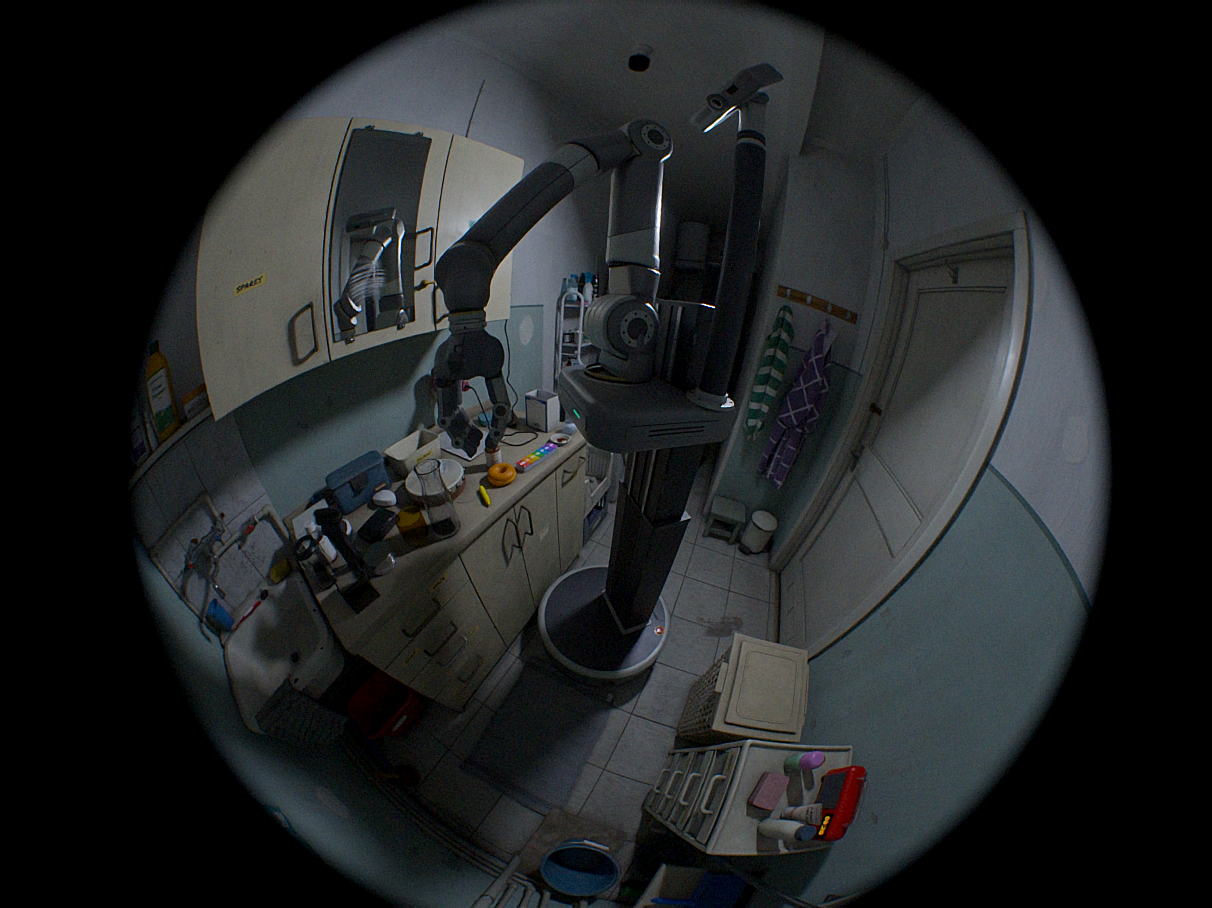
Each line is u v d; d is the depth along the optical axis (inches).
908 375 28.48
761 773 12.54
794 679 25.45
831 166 23.58
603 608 45.97
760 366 58.17
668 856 13.00
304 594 16.16
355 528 22.90
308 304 9.48
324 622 15.15
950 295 14.51
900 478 28.67
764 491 72.91
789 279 45.14
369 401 28.58
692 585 63.37
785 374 56.42
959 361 15.65
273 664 9.90
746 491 75.30
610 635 41.68
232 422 9.12
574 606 45.61
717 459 104.78
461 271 10.94
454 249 9.86
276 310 6.99
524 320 53.03
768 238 87.40
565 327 67.69
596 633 41.73
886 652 16.76
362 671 30.11
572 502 51.66
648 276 16.08
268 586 13.78
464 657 30.16
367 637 14.72
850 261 35.94
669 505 27.94
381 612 16.60
